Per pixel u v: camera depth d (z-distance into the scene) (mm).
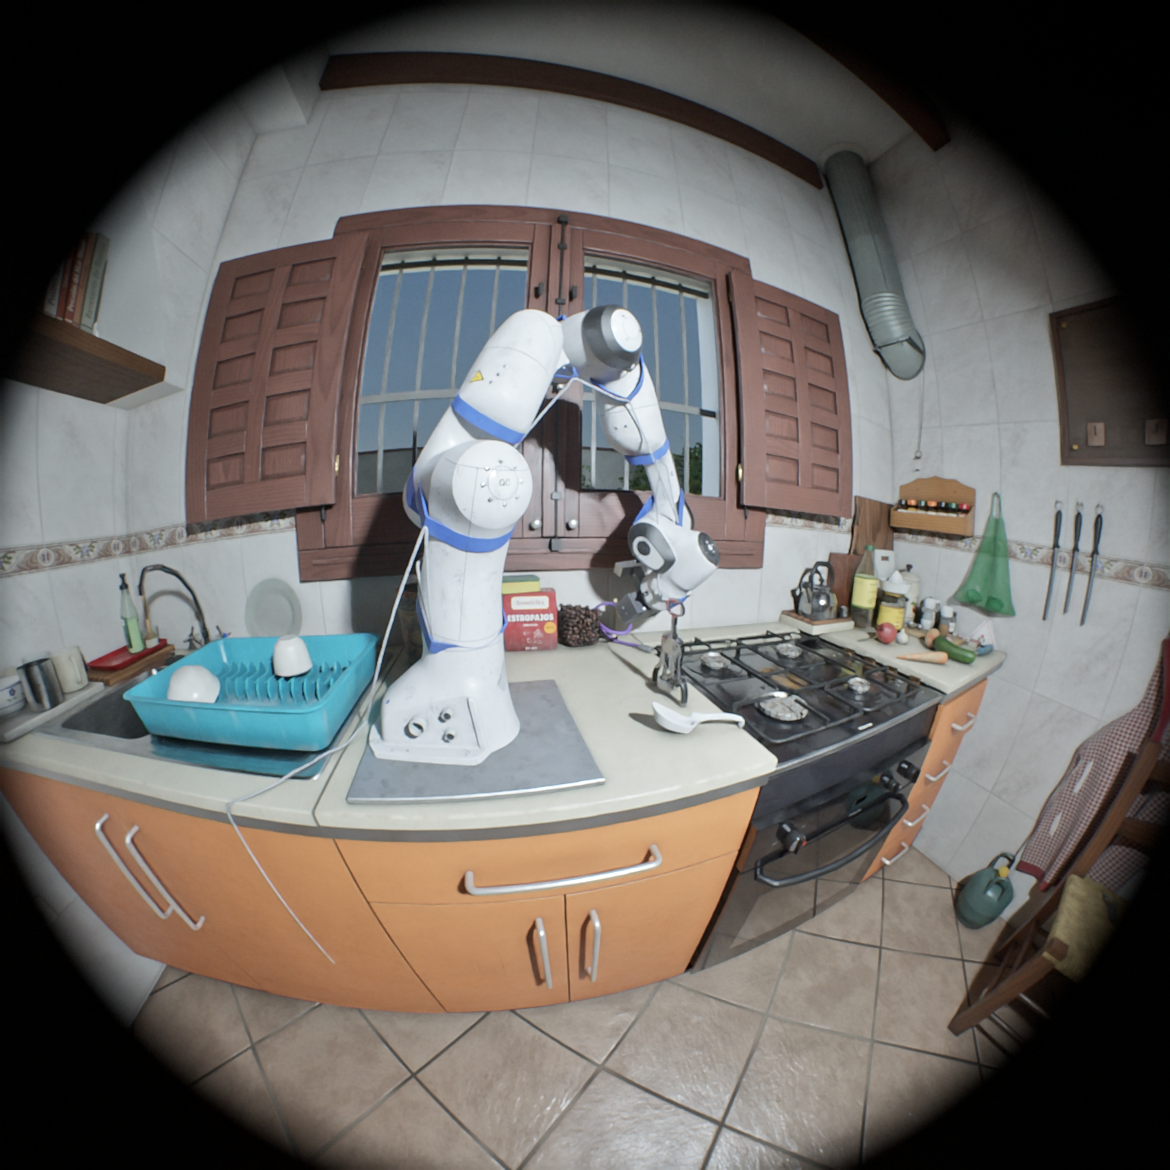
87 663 419
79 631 408
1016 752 643
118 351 297
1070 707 476
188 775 298
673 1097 359
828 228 866
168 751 321
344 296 595
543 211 677
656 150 671
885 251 736
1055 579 547
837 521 1145
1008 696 709
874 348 1039
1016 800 598
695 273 821
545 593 862
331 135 416
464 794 384
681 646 616
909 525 1077
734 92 500
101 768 225
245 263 453
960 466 858
